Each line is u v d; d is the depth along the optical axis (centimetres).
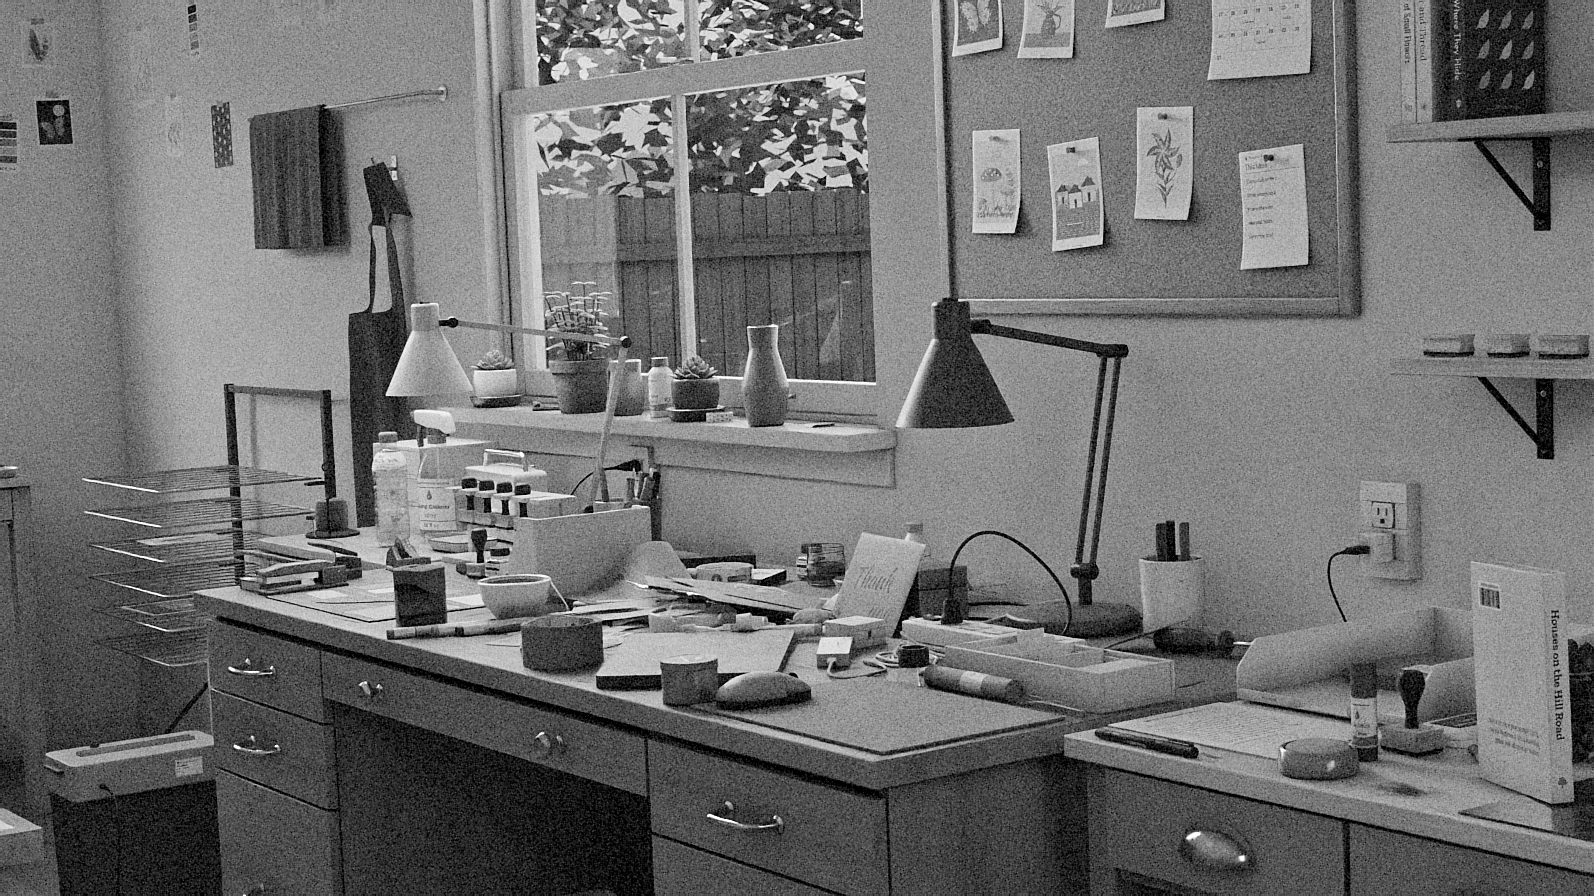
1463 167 286.3
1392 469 298.8
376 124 518.0
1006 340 356.1
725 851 274.9
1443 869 218.2
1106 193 334.5
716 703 281.1
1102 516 342.3
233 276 587.5
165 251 622.1
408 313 512.9
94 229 648.6
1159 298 327.2
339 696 356.8
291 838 375.6
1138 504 336.2
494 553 392.9
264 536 585.0
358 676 350.8
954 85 359.1
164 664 528.3
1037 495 353.3
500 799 380.0
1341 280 300.6
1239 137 313.4
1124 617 320.4
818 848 259.9
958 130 359.2
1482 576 227.2
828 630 319.9
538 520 360.2
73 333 646.7
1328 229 302.5
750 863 271.0
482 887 378.9
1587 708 234.7
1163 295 327.1
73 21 642.7
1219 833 239.6
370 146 521.1
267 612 373.5
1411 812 219.9
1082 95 336.8
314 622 359.5
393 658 338.6
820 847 259.6
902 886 253.8
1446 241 289.2
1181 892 249.1
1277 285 310.2
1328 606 309.2
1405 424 296.6
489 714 318.8
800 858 262.8
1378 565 298.5
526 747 311.2
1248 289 314.3
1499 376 264.8
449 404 501.1
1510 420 283.7
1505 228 282.1
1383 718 254.6
